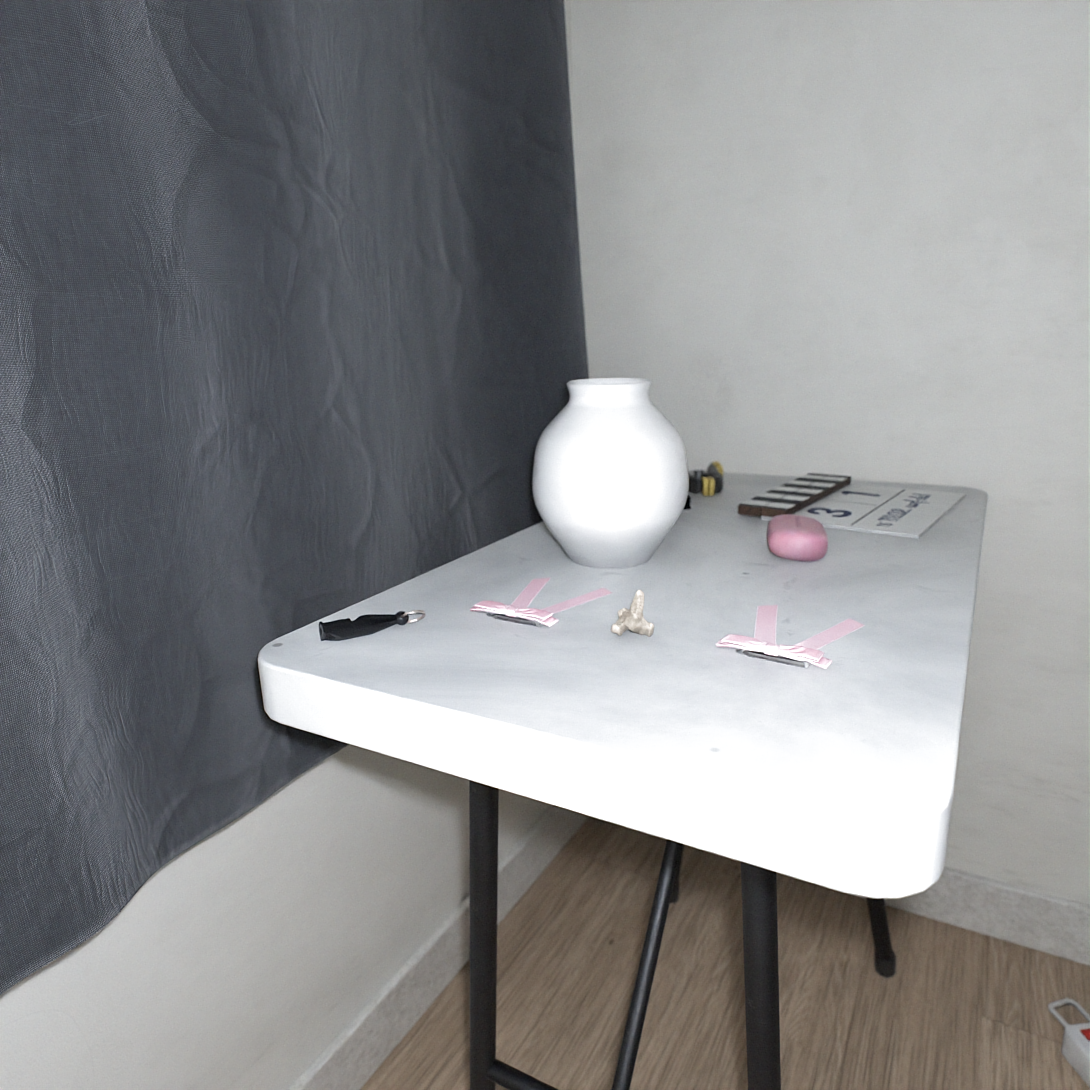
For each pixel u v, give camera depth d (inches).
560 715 18.27
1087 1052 39.12
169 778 24.53
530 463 39.44
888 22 40.43
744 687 19.39
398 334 32.43
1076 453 40.97
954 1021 42.97
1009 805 46.86
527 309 38.08
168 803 24.56
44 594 20.25
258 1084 34.64
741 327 47.74
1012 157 39.28
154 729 24.00
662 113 46.97
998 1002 44.07
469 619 24.56
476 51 34.58
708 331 48.78
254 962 33.69
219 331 24.57
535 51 36.05
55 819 20.48
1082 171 38.08
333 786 36.84
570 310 39.25
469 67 34.51
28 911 19.94
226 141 24.22
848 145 42.64
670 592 26.49
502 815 51.09
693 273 48.37
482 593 26.97
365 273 29.97
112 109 20.95
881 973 46.07
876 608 24.44
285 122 25.48
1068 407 40.66
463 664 21.24
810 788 15.10
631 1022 28.06
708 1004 44.52
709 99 45.51
